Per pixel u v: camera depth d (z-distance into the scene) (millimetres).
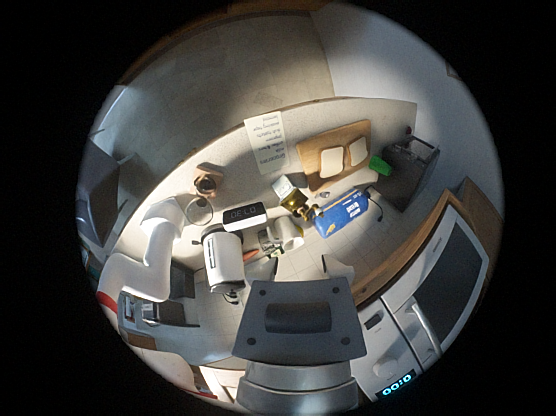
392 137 478
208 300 551
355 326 55
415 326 76
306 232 693
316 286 98
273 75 707
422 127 433
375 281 163
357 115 343
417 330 67
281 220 510
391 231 567
